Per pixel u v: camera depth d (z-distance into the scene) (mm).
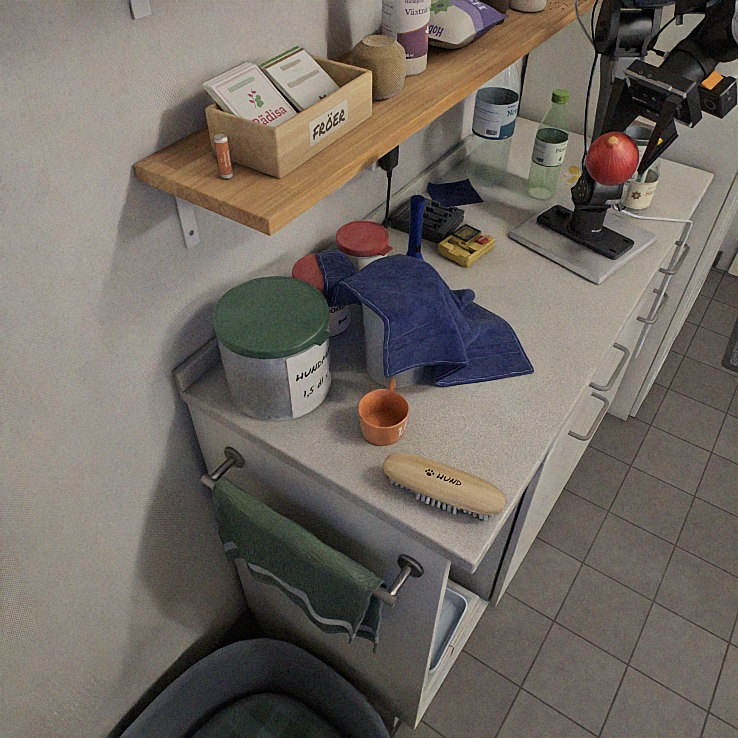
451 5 989
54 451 859
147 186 805
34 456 833
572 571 1775
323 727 1428
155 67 742
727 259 2698
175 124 801
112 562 1068
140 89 738
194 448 1131
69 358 815
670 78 827
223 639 1558
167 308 928
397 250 1280
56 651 1039
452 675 1581
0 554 853
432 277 923
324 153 791
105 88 700
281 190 730
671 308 1805
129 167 771
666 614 1691
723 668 1594
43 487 869
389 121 853
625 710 1526
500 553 1430
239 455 1033
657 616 1687
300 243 1142
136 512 1067
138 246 834
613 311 1157
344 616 1015
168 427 1045
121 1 673
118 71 705
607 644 1636
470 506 835
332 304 975
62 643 1044
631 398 2079
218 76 757
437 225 1295
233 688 1489
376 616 988
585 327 1127
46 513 893
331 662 1460
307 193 727
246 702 1462
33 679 1019
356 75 832
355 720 1379
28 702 1032
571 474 1999
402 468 870
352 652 1326
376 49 847
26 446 815
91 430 901
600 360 1072
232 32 815
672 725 1503
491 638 1645
